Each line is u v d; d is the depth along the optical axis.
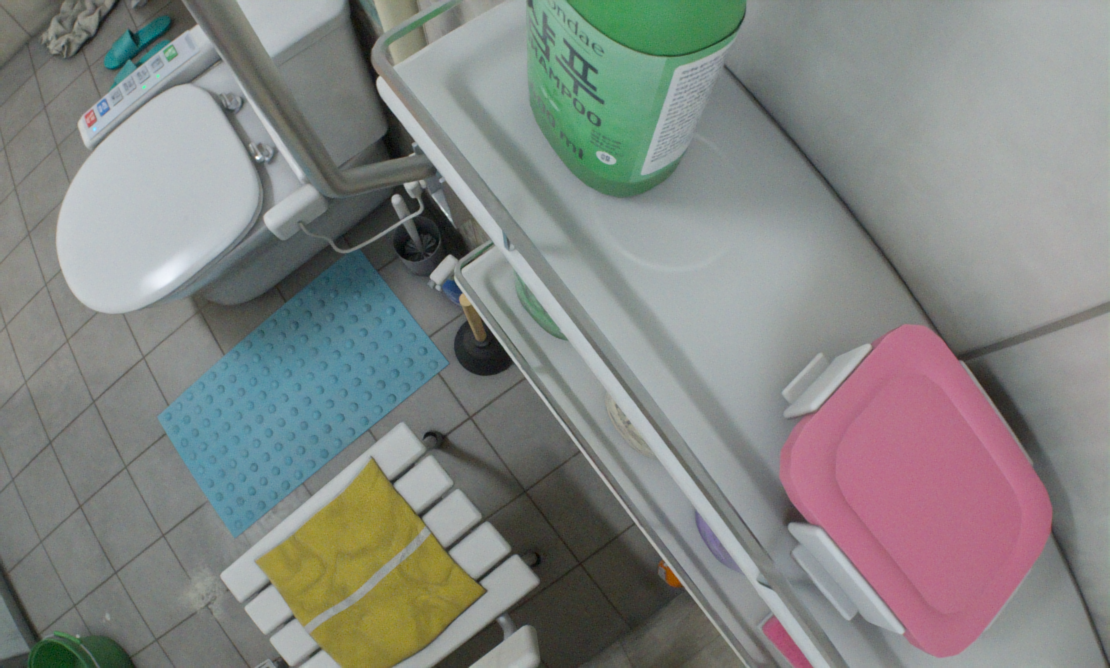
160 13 1.775
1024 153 0.168
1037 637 0.237
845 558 0.209
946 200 0.217
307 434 1.539
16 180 1.675
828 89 0.239
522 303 0.581
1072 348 0.191
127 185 1.169
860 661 0.239
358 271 1.607
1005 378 0.238
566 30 0.187
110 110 1.198
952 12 0.159
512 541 1.499
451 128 0.280
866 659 0.239
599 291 0.267
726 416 0.259
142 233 1.150
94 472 1.515
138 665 1.421
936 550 0.209
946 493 0.213
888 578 0.205
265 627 1.061
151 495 1.508
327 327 1.585
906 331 0.222
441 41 0.289
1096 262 0.161
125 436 1.534
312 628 1.058
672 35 0.163
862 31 0.201
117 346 1.577
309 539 1.087
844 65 0.221
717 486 0.231
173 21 1.766
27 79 1.748
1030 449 0.243
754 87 0.282
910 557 0.209
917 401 0.219
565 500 1.516
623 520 1.508
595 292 0.267
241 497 1.509
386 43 0.263
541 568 1.488
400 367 1.568
